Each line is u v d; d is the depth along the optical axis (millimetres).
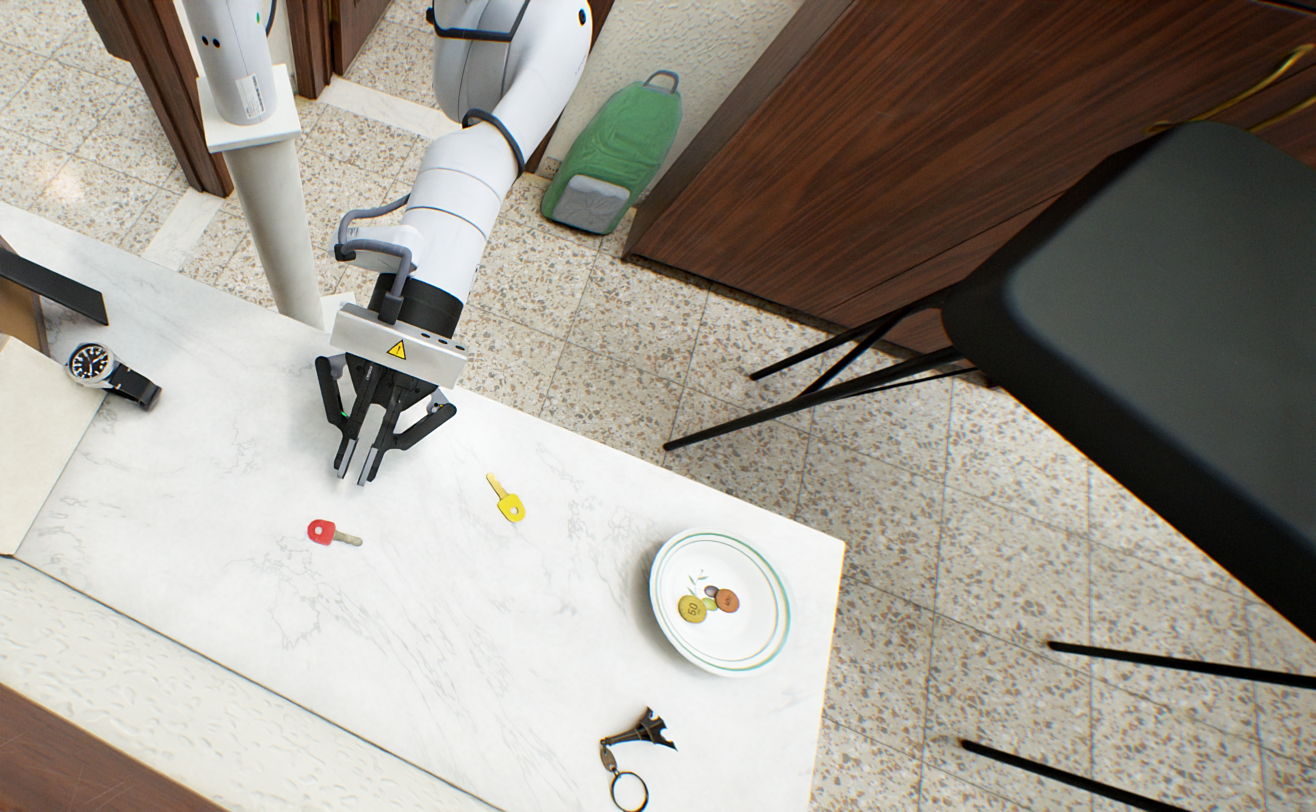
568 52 247
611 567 361
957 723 1025
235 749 244
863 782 992
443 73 276
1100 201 560
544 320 1327
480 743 326
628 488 379
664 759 323
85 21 1700
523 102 254
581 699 334
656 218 1213
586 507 374
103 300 433
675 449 1212
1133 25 631
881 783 992
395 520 372
